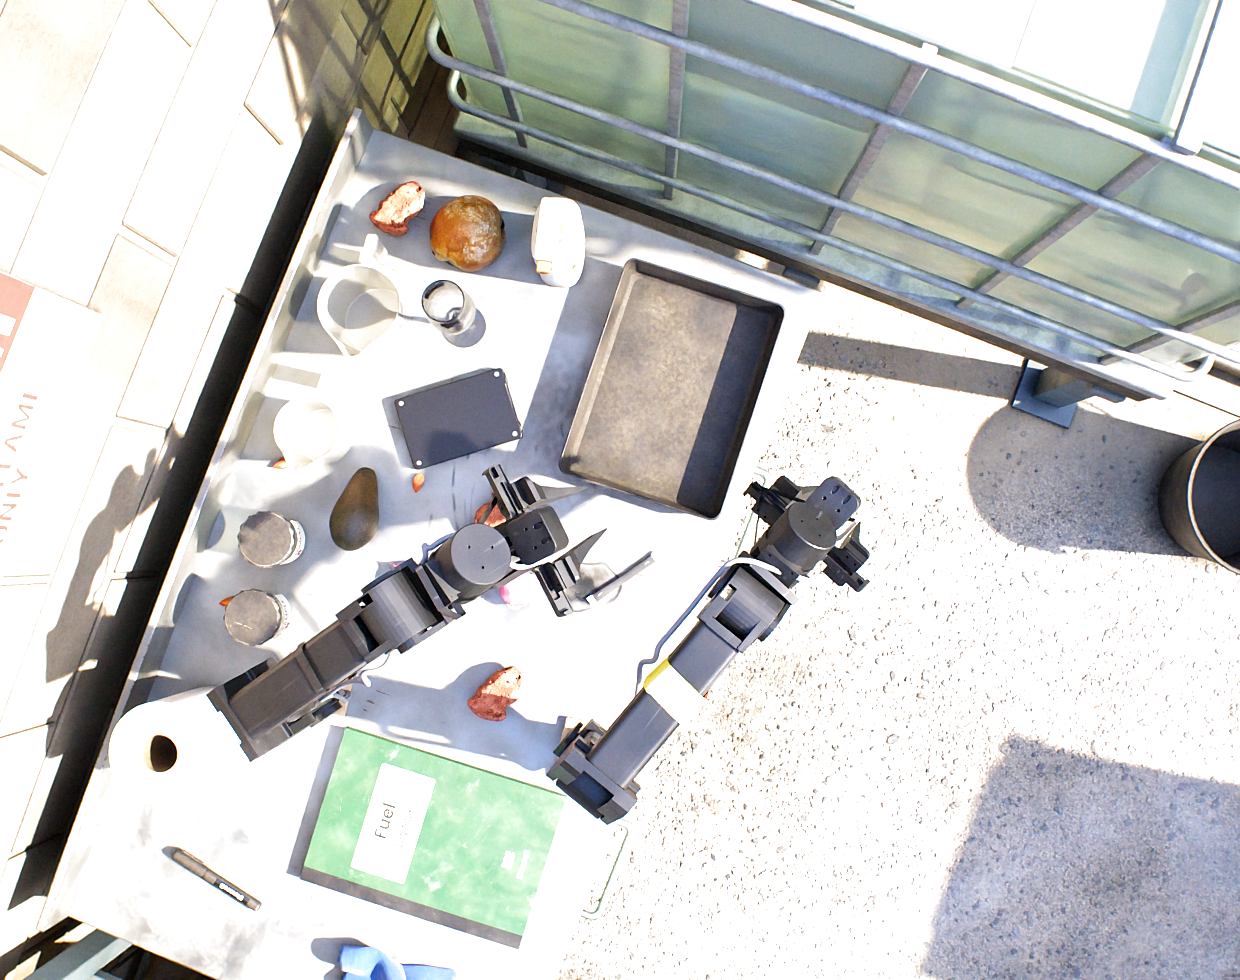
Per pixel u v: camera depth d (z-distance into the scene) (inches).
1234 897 111.80
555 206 69.39
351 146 77.89
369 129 79.89
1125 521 113.46
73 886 78.23
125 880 79.21
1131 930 111.96
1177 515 107.38
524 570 60.17
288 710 60.06
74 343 59.98
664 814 113.55
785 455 114.53
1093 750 112.72
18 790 73.25
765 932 112.88
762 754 113.53
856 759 113.28
